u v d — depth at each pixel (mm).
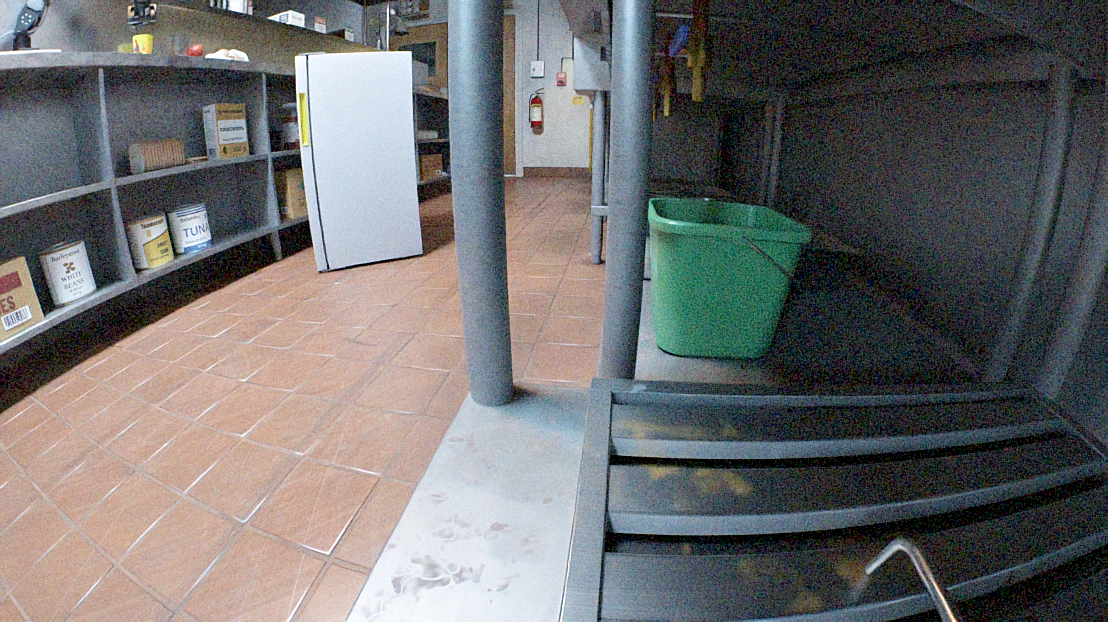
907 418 263
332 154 1362
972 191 523
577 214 2630
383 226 1561
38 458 396
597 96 1360
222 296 1249
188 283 1381
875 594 139
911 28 429
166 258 1067
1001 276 462
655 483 227
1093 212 231
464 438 321
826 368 510
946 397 284
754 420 279
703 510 206
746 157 1909
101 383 667
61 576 241
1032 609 98
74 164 751
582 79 1326
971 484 188
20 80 443
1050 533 132
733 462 268
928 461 216
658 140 2261
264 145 1469
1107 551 111
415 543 222
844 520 194
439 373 860
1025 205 404
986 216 493
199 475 499
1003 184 448
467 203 295
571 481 281
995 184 466
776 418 279
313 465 572
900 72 632
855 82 812
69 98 675
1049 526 136
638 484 226
